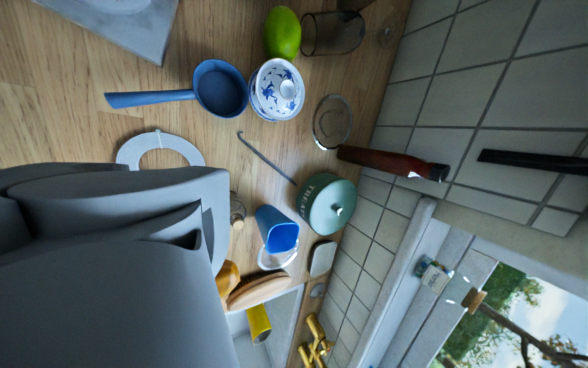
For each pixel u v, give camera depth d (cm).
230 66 21.8
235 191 31.7
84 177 6.8
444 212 32.7
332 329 59.8
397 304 45.8
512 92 25.0
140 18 17.9
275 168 33.6
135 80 20.4
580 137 20.6
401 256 36.8
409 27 37.1
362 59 35.7
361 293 48.8
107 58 18.8
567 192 21.3
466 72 29.3
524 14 24.0
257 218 33.3
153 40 18.9
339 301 56.6
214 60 20.6
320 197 34.4
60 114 18.5
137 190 6.1
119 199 5.6
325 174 39.5
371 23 33.8
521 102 24.3
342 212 37.2
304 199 36.9
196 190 8.5
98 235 5.3
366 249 47.2
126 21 17.5
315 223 36.4
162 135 22.9
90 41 17.8
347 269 53.4
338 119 38.0
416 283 48.5
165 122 23.2
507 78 25.4
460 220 30.7
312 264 49.1
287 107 24.9
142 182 7.0
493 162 26.3
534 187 23.4
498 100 26.2
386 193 42.0
